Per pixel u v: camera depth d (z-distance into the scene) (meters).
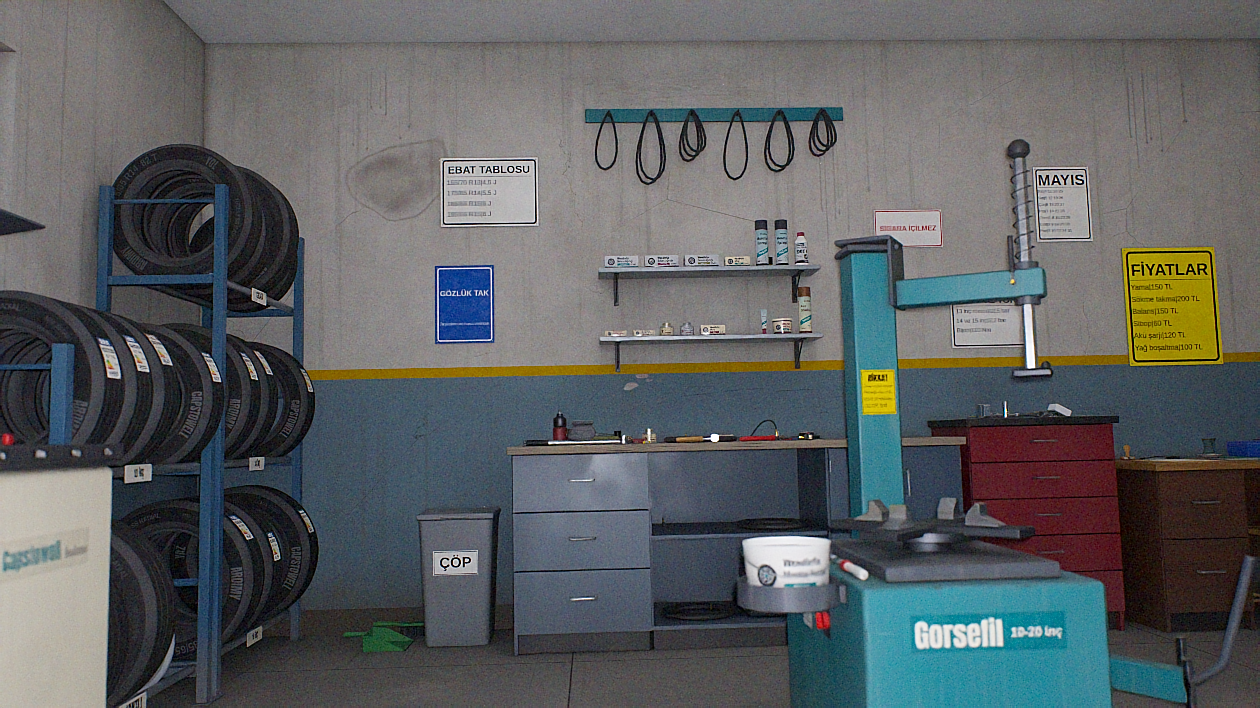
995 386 4.992
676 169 5.029
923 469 4.311
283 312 4.742
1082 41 5.186
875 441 2.836
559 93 5.040
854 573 2.232
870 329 2.867
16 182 3.316
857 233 5.037
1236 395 5.040
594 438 4.489
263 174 4.937
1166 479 4.393
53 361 2.608
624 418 4.898
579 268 4.959
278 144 4.954
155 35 4.409
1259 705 3.211
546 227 4.972
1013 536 2.260
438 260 4.933
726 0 4.630
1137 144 5.145
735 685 3.614
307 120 4.972
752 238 5.011
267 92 4.977
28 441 2.943
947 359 4.995
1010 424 4.447
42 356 3.067
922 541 2.338
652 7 4.688
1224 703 3.243
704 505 4.864
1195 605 4.345
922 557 2.295
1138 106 5.165
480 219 4.955
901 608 2.080
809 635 2.605
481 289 4.922
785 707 3.311
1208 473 4.403
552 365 4.907
